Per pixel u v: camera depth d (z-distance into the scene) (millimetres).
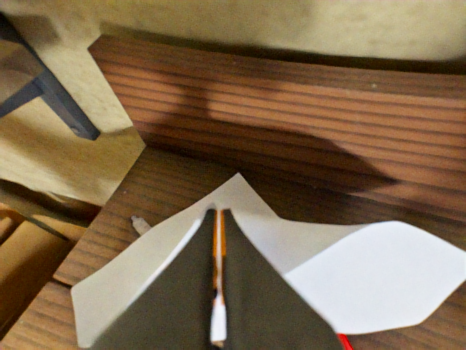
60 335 187
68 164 525
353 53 170
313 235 118
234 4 171
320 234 118
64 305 197
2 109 275
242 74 162
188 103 198
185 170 252
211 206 115
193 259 71
